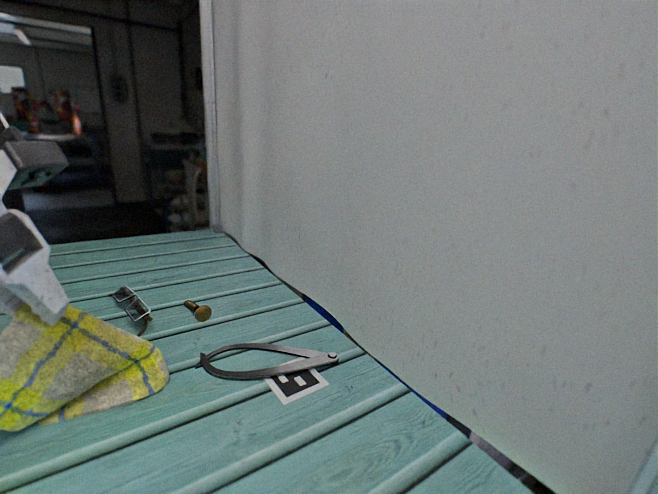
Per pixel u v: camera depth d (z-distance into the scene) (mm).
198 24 3647
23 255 252
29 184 292
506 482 264
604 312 216
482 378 294
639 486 184
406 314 351
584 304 224
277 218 575
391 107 332
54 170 295
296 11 446
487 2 241
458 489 256
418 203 319
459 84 267
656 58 178
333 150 433
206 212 2097
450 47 270
